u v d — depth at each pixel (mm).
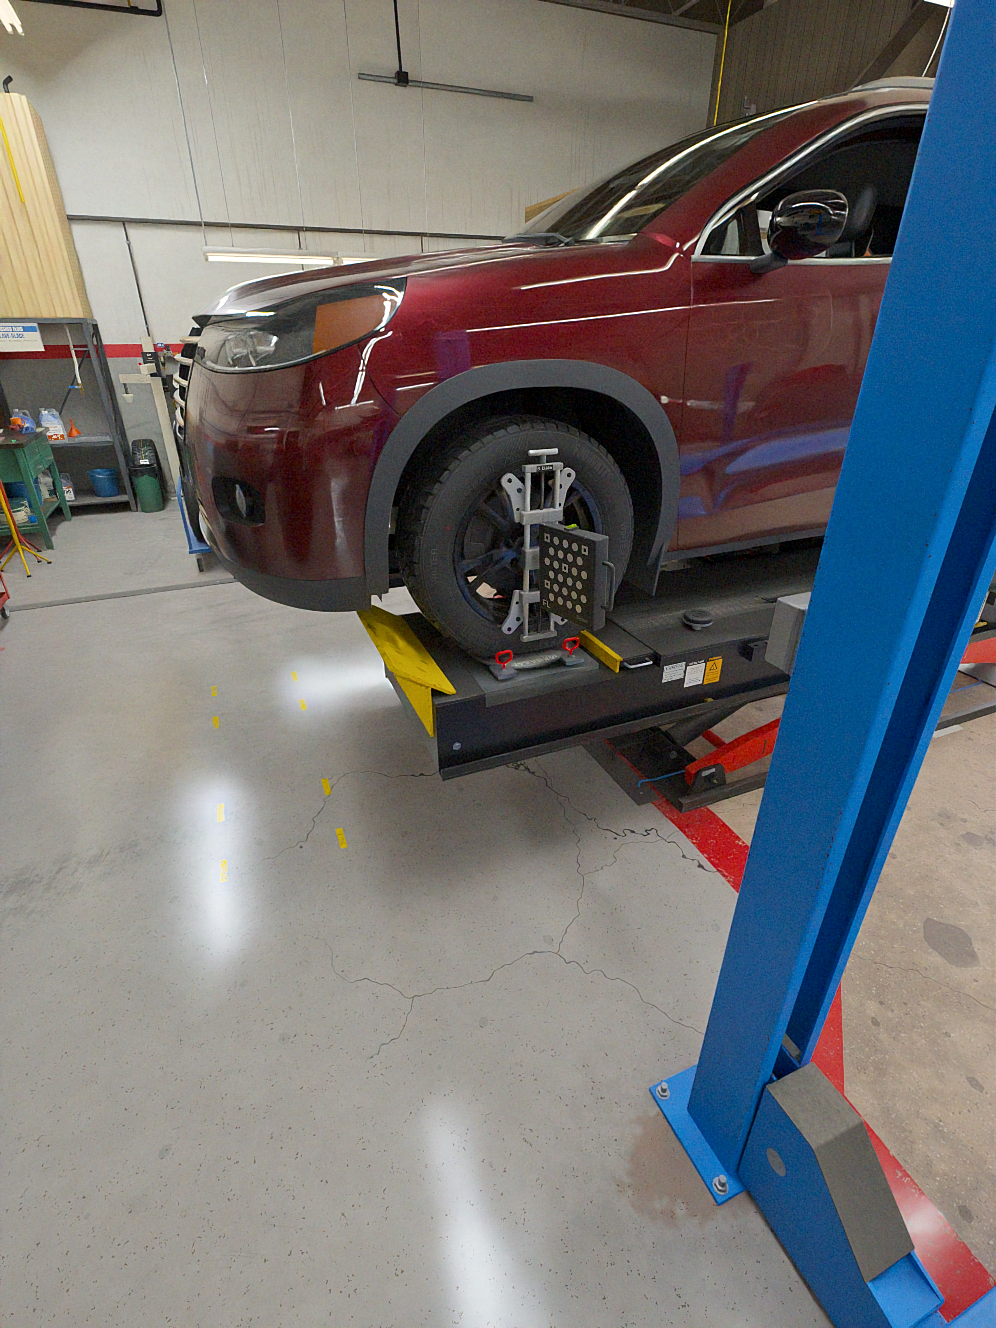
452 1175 1432
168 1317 1227
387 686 3405
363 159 6905
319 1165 1450
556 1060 1656
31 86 5736
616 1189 1407
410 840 2374
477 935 2000
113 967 1905
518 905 2103
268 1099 1575
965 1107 1553
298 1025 1743
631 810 2517
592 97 7505
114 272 6500
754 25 7245
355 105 6683
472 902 2115
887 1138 1494
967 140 645
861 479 820
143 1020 1758
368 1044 1696
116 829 2434
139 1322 1221
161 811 2524
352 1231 1343
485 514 1825
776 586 2600
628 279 1701
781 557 2930
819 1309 1233
